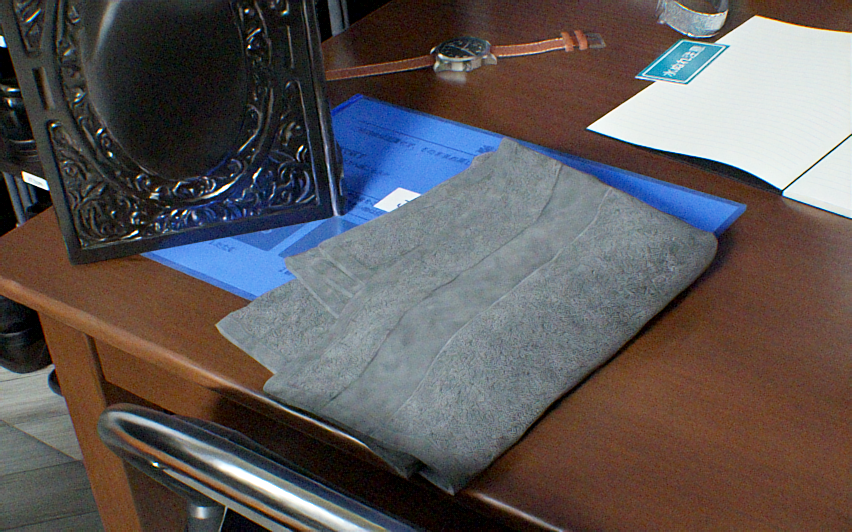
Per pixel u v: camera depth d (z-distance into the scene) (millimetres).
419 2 1170
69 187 845
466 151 951
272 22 811
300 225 892
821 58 1004
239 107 837
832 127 924
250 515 769
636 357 755
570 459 693
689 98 984
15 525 1743
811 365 736
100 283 861
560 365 719
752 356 746
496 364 710
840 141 913
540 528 661
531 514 665
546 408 710
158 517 1019
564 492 674
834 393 716
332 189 884
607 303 744
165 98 824
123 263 878
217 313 824
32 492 1790
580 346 728
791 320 769
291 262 836
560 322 730
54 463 1833
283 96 840
